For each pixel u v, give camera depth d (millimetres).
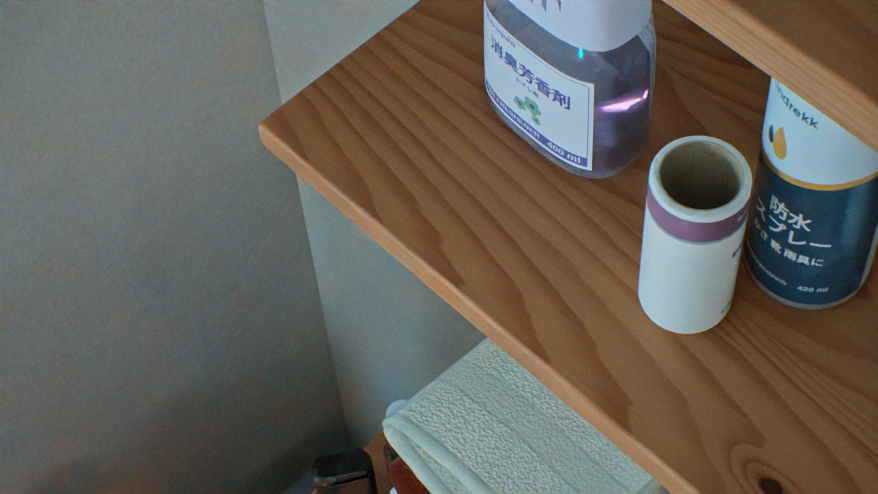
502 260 853
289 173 1626
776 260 805
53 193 1375
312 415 1978
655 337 824
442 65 927
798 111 715
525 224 865
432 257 856
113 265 1500
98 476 1699
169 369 1678
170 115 1431
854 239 778
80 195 1404
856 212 758
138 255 1520
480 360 1148
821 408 797
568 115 839
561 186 877
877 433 788
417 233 865
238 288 1684
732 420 796
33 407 1538
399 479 1148
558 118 847
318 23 1371
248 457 1921
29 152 1321
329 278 1756
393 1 1243
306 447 2018
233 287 1675
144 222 1496
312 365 1901
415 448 1114
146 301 1575
